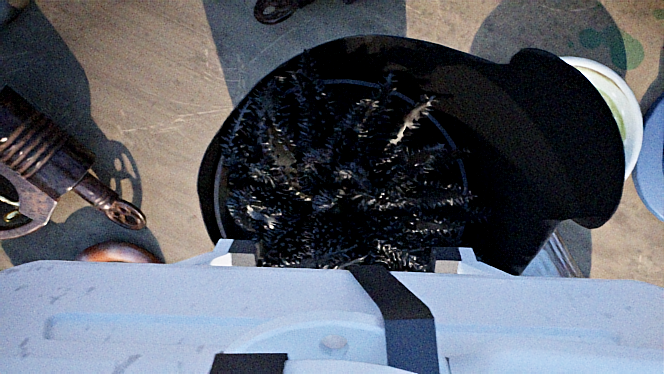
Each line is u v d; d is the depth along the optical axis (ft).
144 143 1.302
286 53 1.267
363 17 1.257
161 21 1.226
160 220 1.360
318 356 0.502
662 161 1.377
